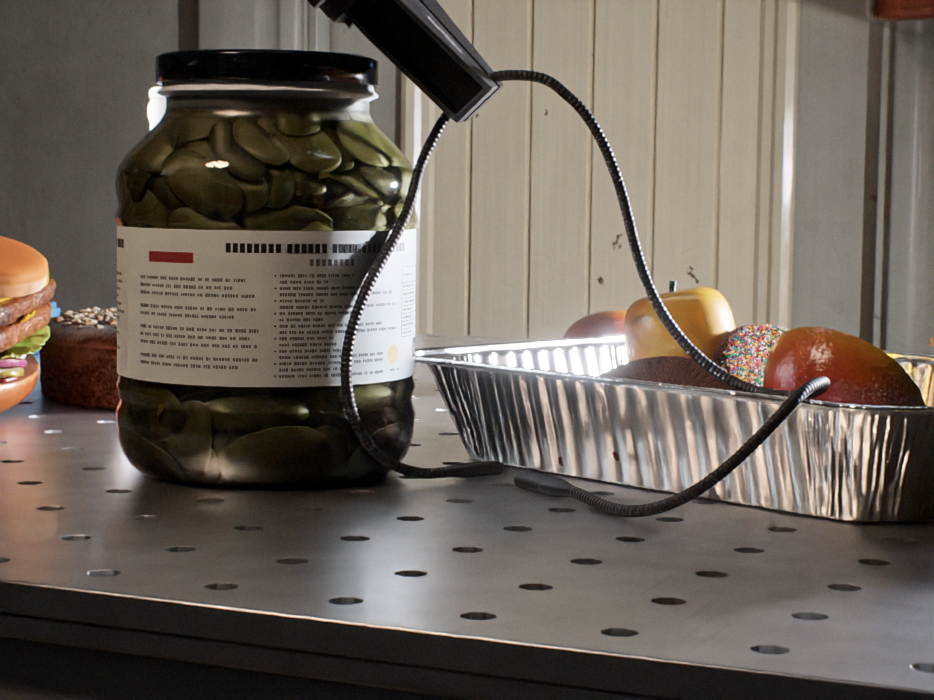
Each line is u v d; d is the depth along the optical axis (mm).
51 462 965
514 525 805
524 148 2113
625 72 2057
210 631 648
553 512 838
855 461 808
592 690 593
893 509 817
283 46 2170
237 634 644
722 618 637
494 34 2118
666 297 995
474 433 981
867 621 636
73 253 2328
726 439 854
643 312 997
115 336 1175
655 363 969
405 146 2161
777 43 1975
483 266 2144
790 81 1973
